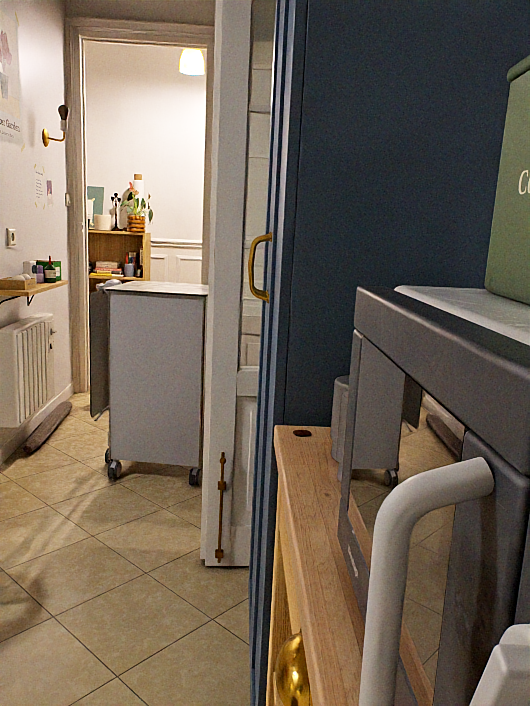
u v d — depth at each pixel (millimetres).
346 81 874
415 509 234
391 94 880
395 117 887
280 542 923
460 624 262
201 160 5062
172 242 5179
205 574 2033
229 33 1726
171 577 2007
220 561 2050
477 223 922
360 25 860
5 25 2740
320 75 871
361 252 926
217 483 2009
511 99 447
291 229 917
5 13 2737
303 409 975
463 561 259
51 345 3173
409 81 877
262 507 1320
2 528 2273
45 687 1520
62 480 2708
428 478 237
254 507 1707
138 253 5144
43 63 3260
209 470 1998
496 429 233
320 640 450
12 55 2829
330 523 629
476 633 243
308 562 553
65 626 1746
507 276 434
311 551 572
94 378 2739
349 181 903
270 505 1010
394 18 859
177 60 4897
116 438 2720
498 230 458
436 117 889
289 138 890
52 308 3561
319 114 882
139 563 2080
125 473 2814
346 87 876
